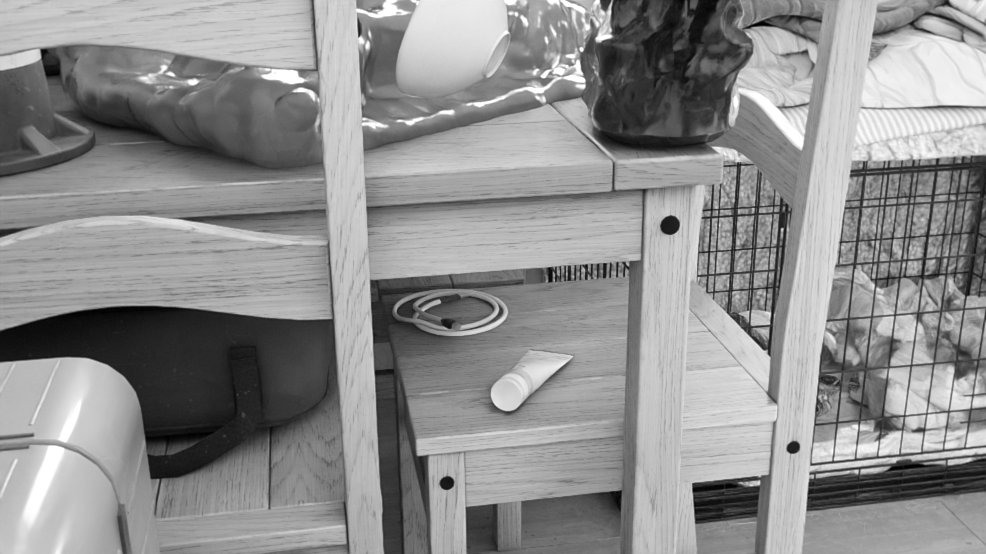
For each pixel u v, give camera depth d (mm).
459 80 914
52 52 1169
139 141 1058
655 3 940
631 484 1121
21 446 668
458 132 1075
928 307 2251
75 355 1040
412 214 978
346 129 840
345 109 833
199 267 879
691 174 984
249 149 954
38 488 631
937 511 1807
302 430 1147
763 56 1687
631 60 951
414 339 1360
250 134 946
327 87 824
